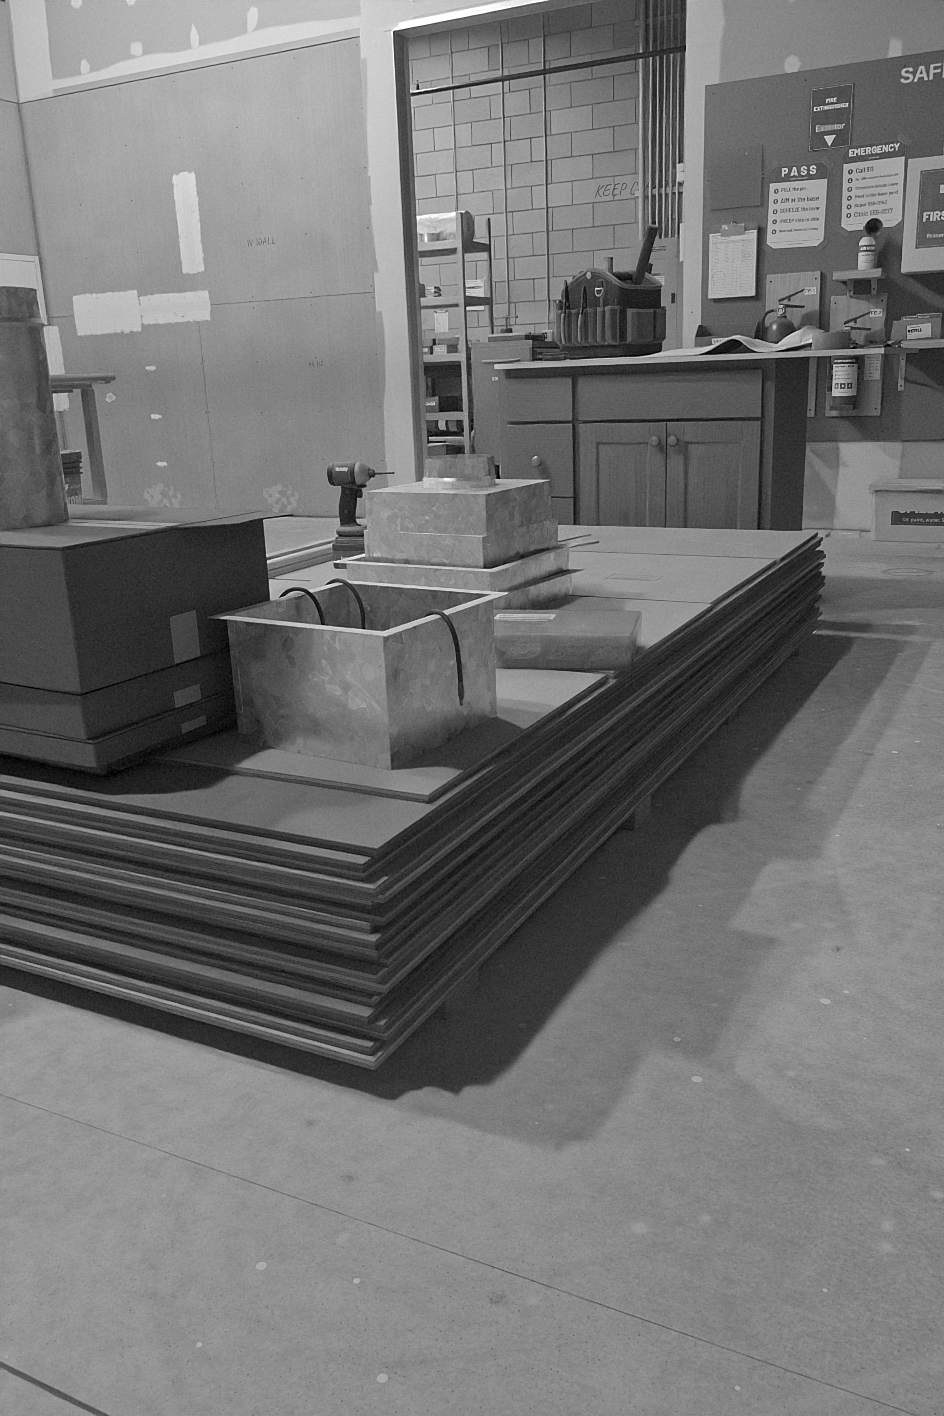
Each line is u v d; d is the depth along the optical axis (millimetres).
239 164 6310
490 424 8059
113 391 7150
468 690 1583
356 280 6176
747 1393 899
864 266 4935
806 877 1793
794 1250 1042
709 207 5234
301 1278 1031
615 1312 981
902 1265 1020
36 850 1478
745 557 2939
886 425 5153
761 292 5242
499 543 2304
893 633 3355
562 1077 1310
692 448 3556
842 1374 912
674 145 9979
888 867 1817
